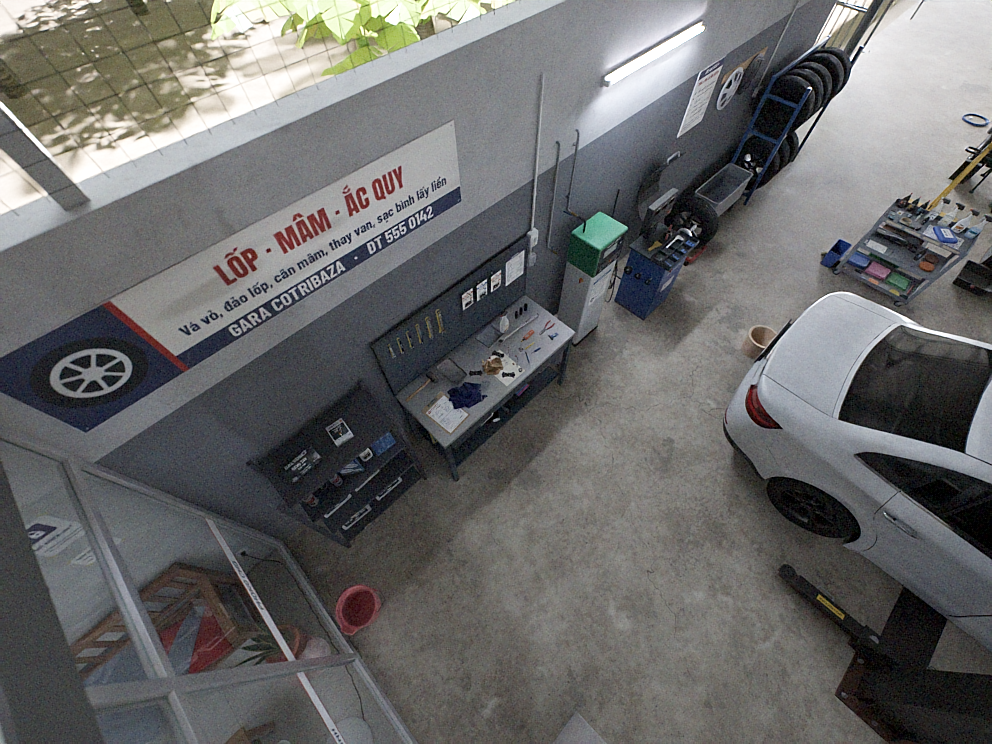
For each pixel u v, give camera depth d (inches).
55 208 56.61
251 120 67.32
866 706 117.12
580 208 151.02
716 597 135.33
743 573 138.81
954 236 171.54
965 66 311.42
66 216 55.73
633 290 185.76
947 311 193.84
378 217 89.87
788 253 214.39
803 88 187.99
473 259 123.99
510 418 160.85
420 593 137.03
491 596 136.32
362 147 78.02
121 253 61.56
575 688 123.68
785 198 236.64
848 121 275.83
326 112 69.78
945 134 266.76
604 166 144.92
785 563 140.20
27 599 40.80
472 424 130.10
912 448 109.57
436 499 152.62
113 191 58.35
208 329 78.01
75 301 61.16
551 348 143.43
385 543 145.09
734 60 166.25
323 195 77.95
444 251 112.52
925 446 108.59
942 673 103.24
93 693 45.58
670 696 122.42
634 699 122.17
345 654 118.89
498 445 163.01
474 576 139.41
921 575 119.62
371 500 133.93
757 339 184.26
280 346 92.87
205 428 92.01
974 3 368.84
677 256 167.24
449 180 97.78
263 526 131.47
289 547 144.84
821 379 127.73
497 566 140.88
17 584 41.04
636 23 111.25
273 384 98.24
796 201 235.19
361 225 88.03
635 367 180.47
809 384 127.31
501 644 129.53
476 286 129.37
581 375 178.76
